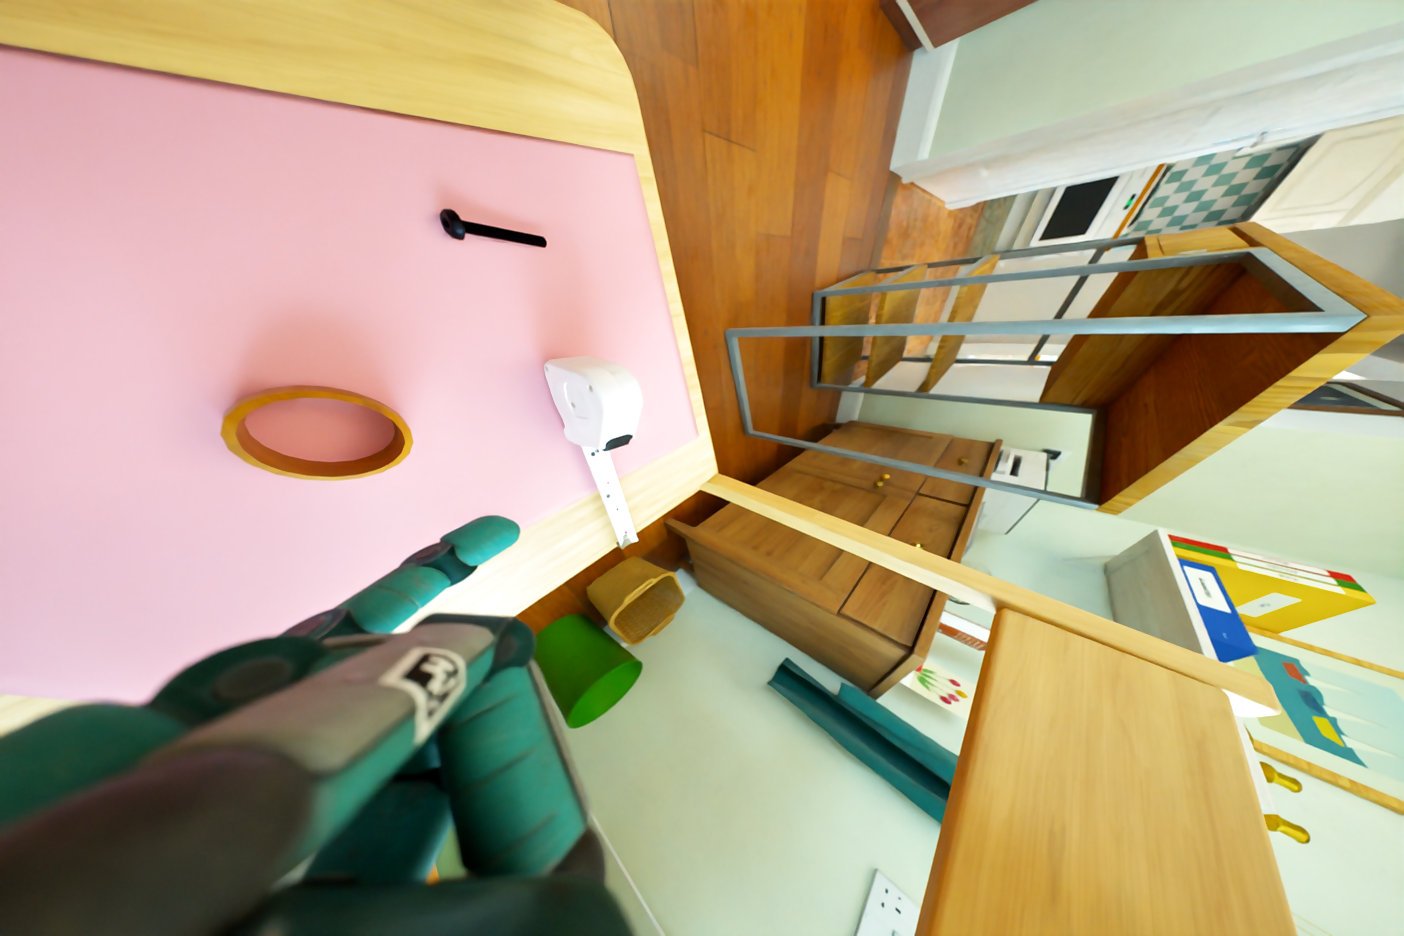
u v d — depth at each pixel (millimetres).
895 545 282
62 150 83
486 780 58
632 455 275
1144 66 811
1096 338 846
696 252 733
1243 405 458
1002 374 1832
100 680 123
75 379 96
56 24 77
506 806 56
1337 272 465
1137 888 129
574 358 177
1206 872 130
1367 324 360
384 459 143
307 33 99
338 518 153
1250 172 2585
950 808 159
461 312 153
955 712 719
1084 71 861
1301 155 2364
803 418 1597
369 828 59
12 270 84
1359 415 1042
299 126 104
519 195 151
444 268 143
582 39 144
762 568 842
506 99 135
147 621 125
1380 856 575
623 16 470
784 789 715
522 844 53
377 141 116
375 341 137
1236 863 131
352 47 105
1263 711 174
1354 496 1002
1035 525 1407
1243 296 605
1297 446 1011
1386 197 2351
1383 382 1276
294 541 145
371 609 92
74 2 77
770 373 1189
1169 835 139
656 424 280
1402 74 849
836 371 1483
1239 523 1191
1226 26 730
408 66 115
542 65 138
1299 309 419
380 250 127
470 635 63
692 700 891
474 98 129
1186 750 160
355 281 126
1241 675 183
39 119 80
